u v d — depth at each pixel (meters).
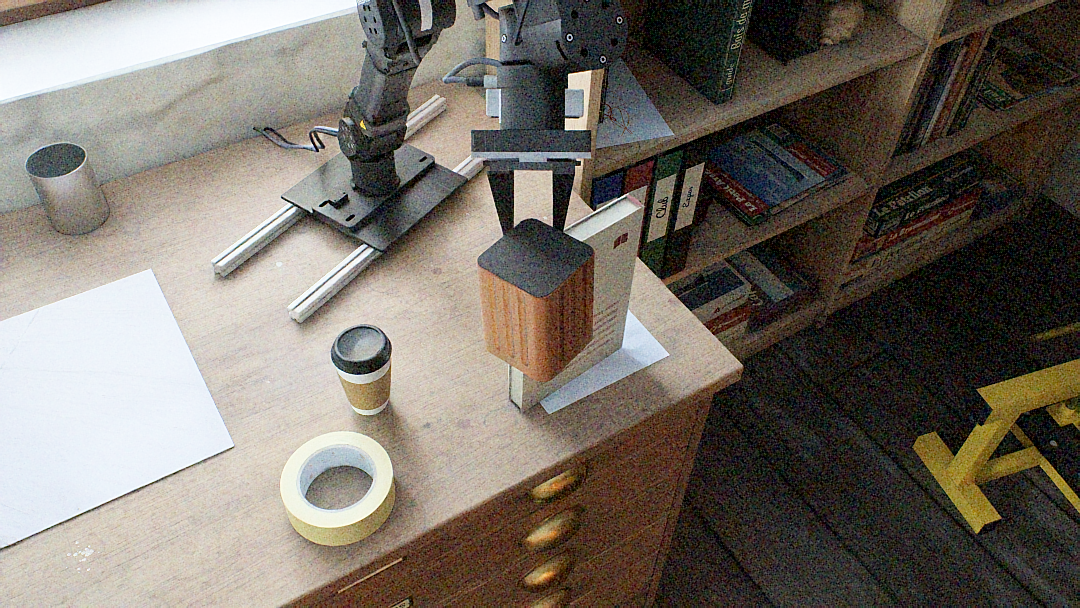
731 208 1.884
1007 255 2.531
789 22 1.599
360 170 1.240
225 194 1.314
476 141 0.758
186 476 0.998
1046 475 2.045
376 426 1.051
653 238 1.650
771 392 2.176
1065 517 1.973
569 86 1.348
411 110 1.467
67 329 1.130
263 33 1.340
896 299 2.401
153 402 1.060
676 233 1.681
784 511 1.960
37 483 0.983
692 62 1.568
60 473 0.992
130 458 1.008
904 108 1.829
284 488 0.949
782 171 1.957
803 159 1.988
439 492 0.995
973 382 2.220
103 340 1.120
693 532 1.917
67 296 1.170
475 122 1.452
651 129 1.505
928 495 2.000
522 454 1.032
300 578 0.923
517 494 1.020
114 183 1.322
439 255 1.245
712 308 1.991
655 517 1.402
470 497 0.992
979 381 2.222
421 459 1.023
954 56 1.888
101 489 0.981
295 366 1.106
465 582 1.180
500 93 0.773
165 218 1.275
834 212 2.110
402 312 1.172
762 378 2.205
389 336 1.144
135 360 1.101
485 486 1.002
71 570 0.920
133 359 1.102
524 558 1.235
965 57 1.922
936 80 1.919
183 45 1.302
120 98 1.273
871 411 2.149
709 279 2.031
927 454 2.034
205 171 1.347
